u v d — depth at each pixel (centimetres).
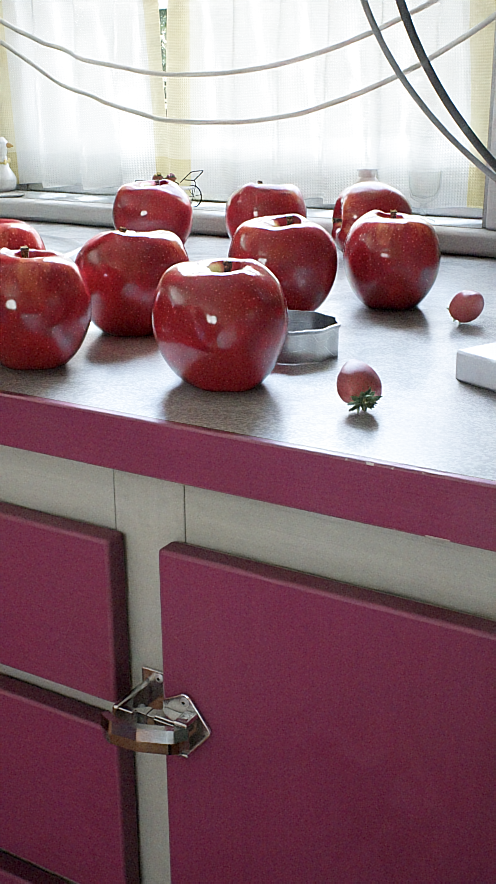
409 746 51.8
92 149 125.9
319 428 52.5
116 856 65.4
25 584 62.6
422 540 50.2
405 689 51.0
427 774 51.7
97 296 68.7
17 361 61.7
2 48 128.0
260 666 55.2
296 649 53.7
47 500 62.2
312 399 57.1
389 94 106.4
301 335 63.5
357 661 51.9
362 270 76.2
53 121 127.8
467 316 72.6
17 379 61.2
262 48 113.5
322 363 64.2
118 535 59.2
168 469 54.0
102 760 63.5
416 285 75.9
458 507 46.3
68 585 60.8
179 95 116.3
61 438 57.1
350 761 53.9
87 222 122.6
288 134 112.4
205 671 57.3
